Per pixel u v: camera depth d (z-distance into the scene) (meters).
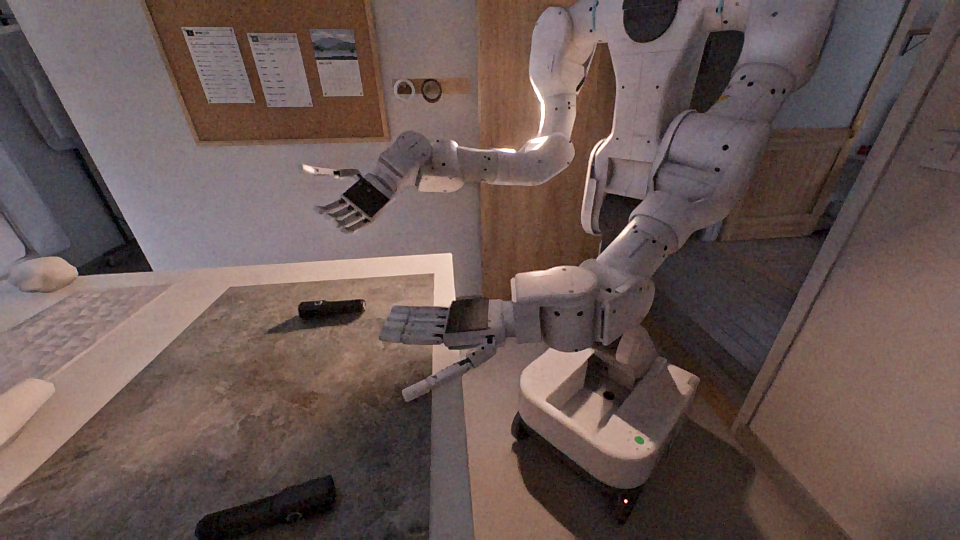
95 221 2.928
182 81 1.563
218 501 0.414
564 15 0.750
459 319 0.470
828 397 1.100
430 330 0.476
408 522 0.392
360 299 0.753
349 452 0.468
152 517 0.399
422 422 0.509
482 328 0.448
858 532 1.041
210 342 0.676
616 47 0.720
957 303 0.804
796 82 0.512
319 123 1.713
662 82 0.690
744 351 1.955
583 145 1.780
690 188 0.510
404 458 0.460
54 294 0.847
